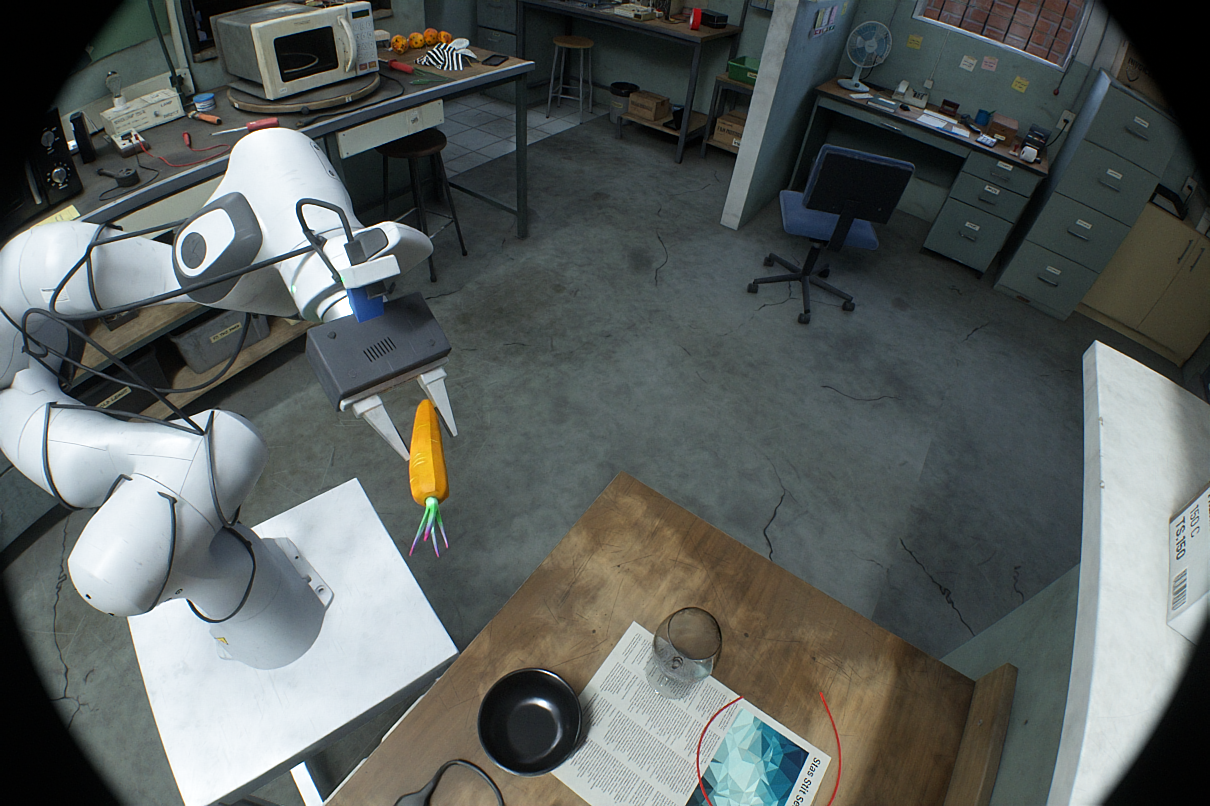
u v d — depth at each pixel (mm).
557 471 1963
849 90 3222
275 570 695
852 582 1770
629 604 749
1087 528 276
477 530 1772
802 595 781
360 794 558
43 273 469
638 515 848
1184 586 223
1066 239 2801
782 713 666
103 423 545
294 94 1789
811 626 750
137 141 1497
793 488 2015
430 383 502
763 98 2785
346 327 454
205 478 545
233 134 1636
